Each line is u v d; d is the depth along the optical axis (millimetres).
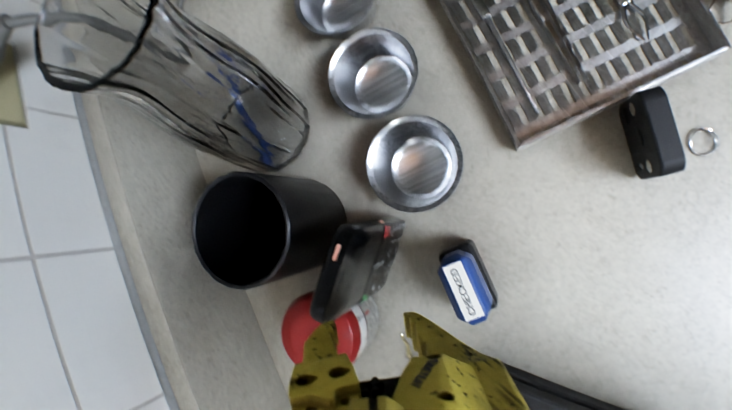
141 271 282
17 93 251
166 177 337
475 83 312
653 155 236
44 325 210
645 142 244
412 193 323
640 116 241
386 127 296
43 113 265
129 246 286
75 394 209
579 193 288
